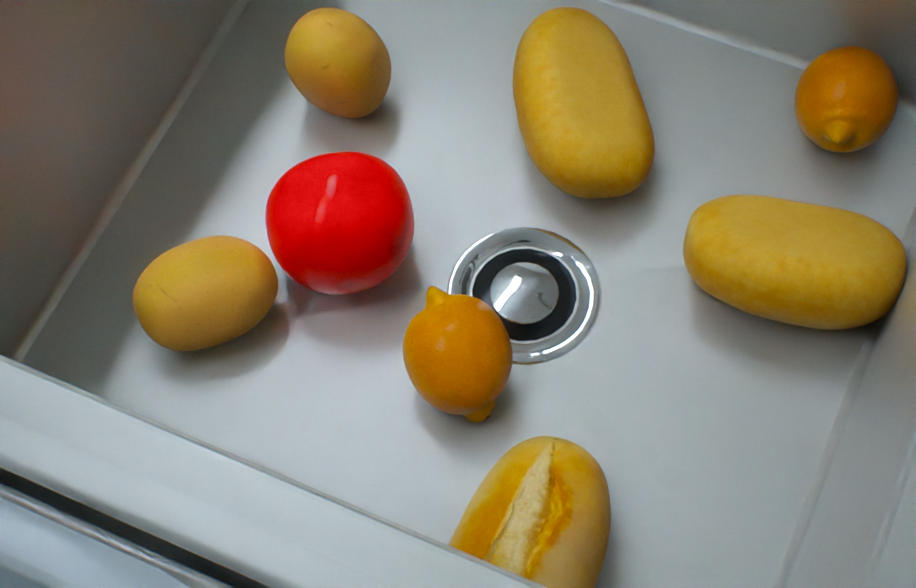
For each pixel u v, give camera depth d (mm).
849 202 937
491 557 790
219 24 1006
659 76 983
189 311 860
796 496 854
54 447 576
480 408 858
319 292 921
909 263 885
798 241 856
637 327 904
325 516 561
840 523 692
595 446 871
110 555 400
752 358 893
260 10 1016
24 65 816
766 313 866
